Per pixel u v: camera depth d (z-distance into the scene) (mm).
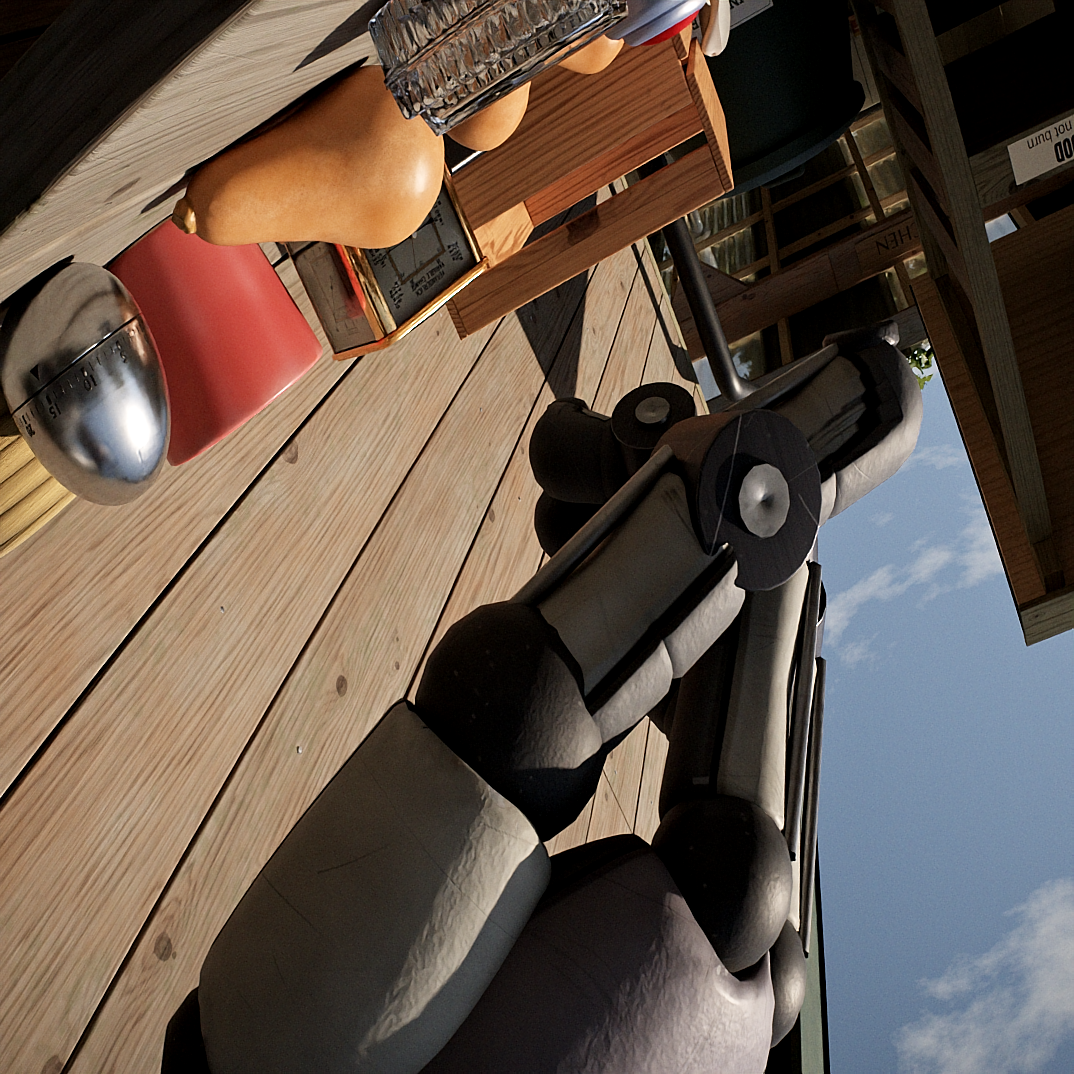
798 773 91
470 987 72
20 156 207
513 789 78
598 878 79
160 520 667
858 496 94
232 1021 71
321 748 771
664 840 84
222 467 747
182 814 611
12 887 475
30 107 202
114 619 602
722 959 81
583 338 1752
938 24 2117
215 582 704
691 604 84
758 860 81
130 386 325
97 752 559
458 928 72
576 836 1171
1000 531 1797
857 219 5441
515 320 1452
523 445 1350
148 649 623
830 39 1764
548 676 80
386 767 78
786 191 6437
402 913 72
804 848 105
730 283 4768
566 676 81
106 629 593
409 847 74
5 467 357
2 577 526
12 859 481
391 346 1064
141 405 330
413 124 381
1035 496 1633
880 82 2172
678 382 2412
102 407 318
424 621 978
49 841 507
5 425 356
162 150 266
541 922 77
